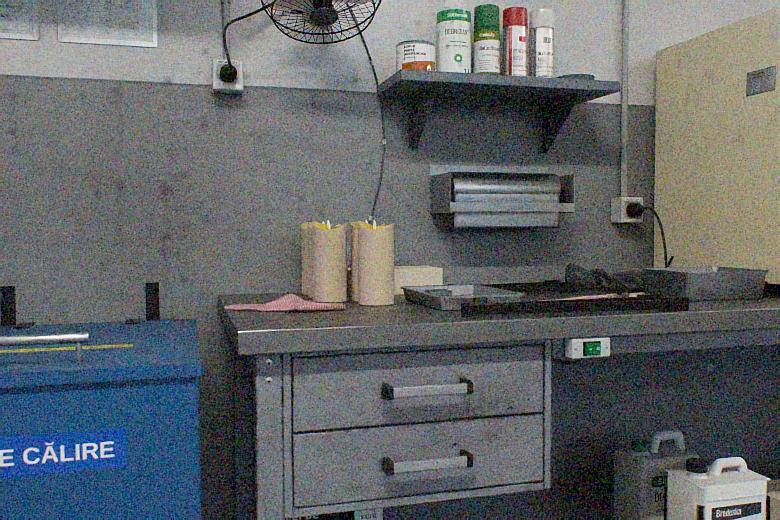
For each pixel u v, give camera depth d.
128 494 1.130
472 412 1.331
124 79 1.746
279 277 1.868
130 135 1.755
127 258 1.766
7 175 1.686
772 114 1.685
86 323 1.621
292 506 1.248
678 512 1.681
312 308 1.437
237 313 1.419
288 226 1.869
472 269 2.012
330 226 1.674
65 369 1.095
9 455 1.081
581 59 2.075
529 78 1.795
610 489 2.163
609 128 2.109
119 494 1.127
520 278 2.053
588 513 2.146
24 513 1.091
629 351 1.416
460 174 1.882
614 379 2.150
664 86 2.058
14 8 1.672
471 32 1.981
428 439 1.310
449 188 1.825
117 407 1.120
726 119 1.827
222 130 1.813
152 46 1.757
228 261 1.831
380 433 1.285
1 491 1.081
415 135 1.924
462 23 1.833
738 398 2.275
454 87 1.802
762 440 2.307
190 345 1.312
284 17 1.843
